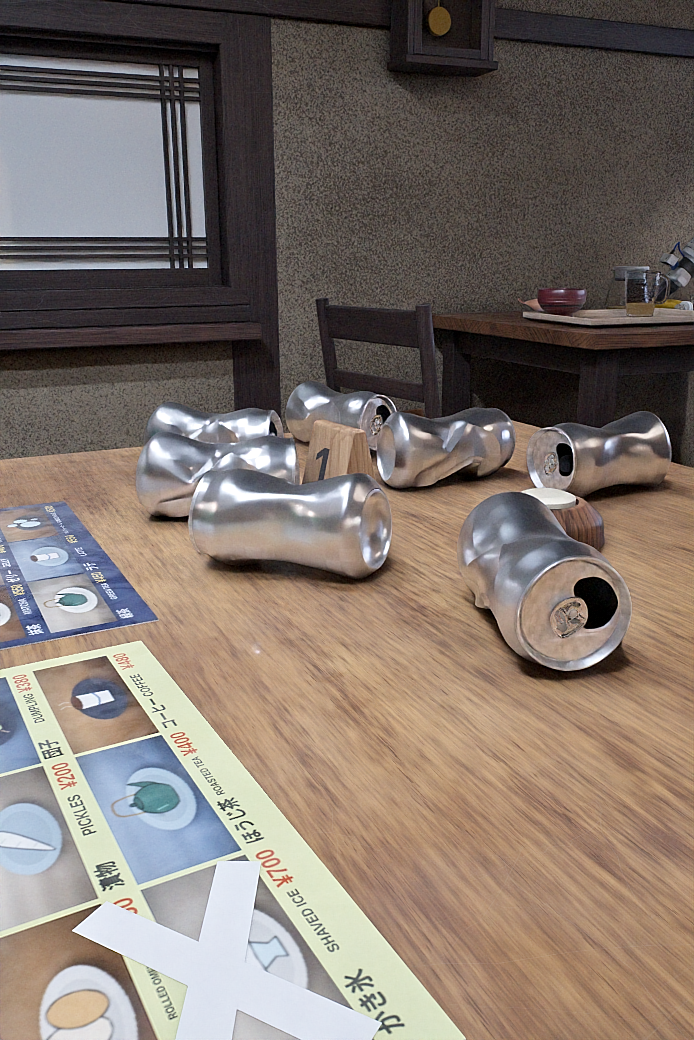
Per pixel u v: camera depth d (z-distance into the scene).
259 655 0.471
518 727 0.397
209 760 0.372
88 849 0.316
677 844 0.318
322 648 0.479
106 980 0.259
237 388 2.311
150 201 2.193
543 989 0.255
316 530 0.556
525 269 2.559
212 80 2.159
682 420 2.932
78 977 0.260
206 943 0.272
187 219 2.222
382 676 0.447
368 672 0.451
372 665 0.459
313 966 0.263
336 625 0.509
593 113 2.517
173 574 0.592
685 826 0.328
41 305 2.076
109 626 0.508
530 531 0.486
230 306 2.242
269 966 0.263
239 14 2.084
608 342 1.801
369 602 0.542
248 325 2.197
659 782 0.355
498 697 0.425
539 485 0.770
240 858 0.311
